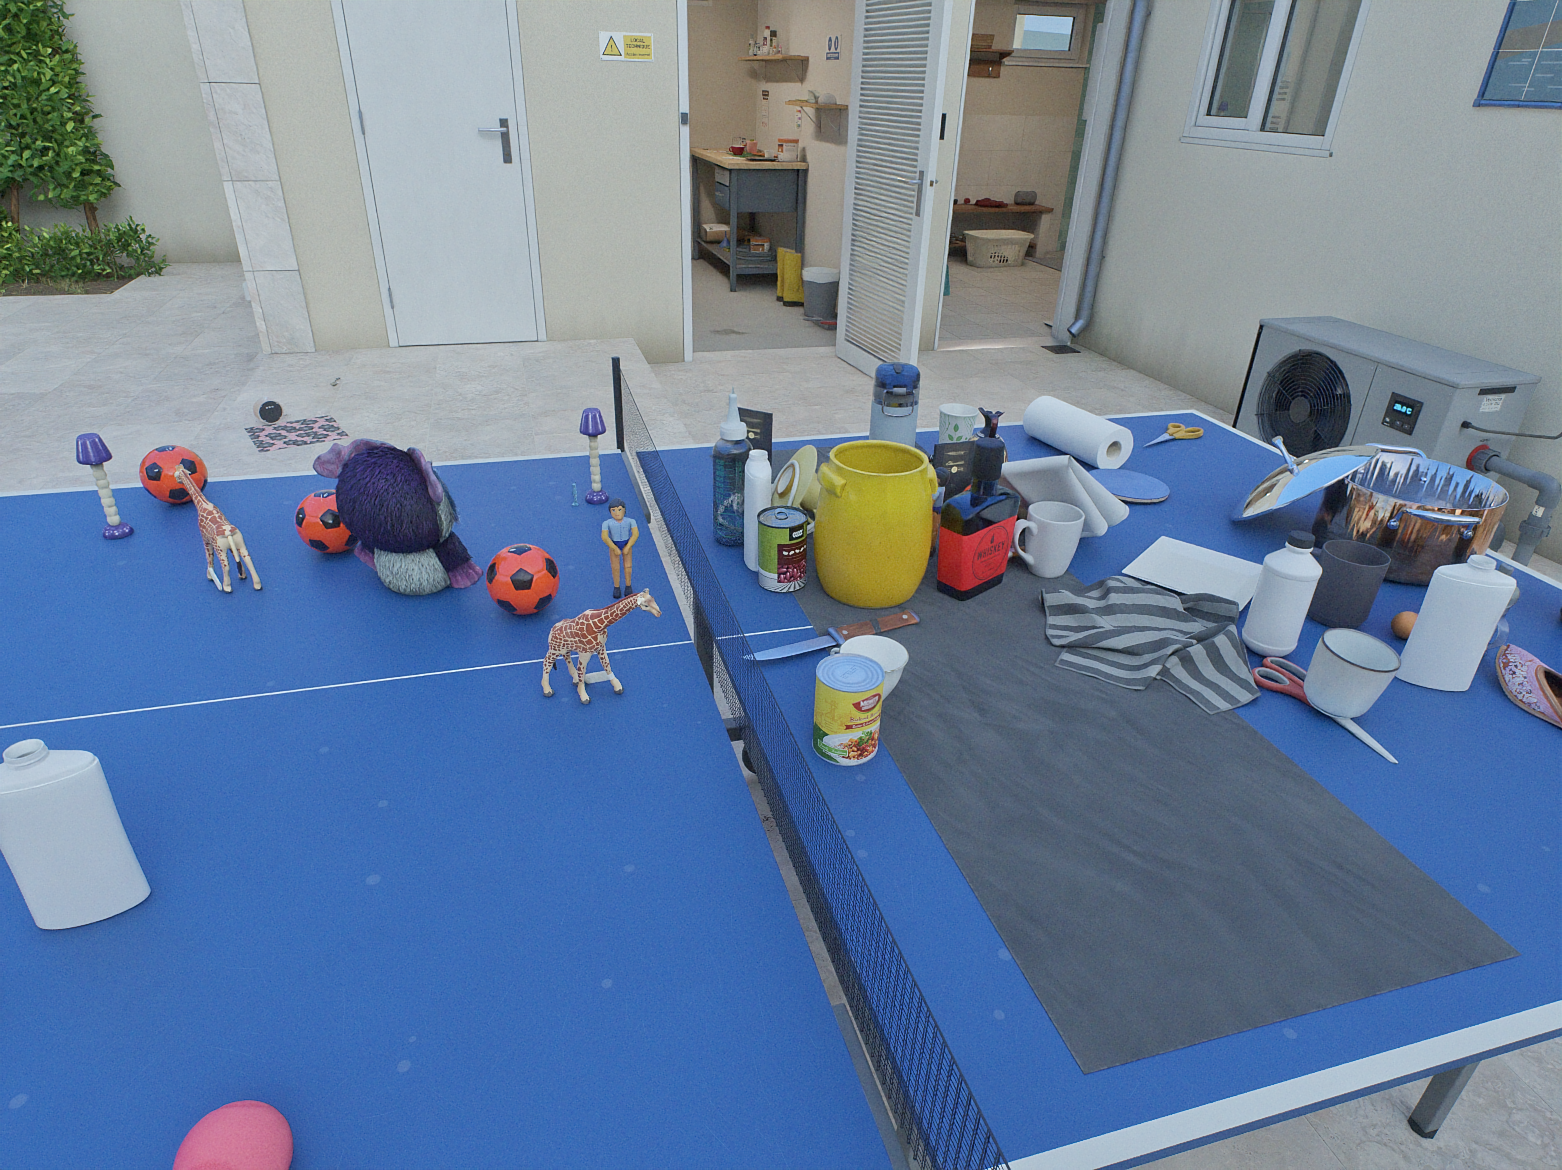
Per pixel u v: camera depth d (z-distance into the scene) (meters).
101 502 1.476
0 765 0.760
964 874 0.909
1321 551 1.349
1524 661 1.211
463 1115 0.687
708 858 0.919
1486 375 3.165
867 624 1.298
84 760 0.777
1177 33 4.831
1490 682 1.238
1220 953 0.834
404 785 1.000
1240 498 1.775
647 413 4.032
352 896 0.865
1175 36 4.847
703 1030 0.754
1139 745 1.096
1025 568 1.490
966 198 8.695
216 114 4.176
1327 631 1.148
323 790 0.990
